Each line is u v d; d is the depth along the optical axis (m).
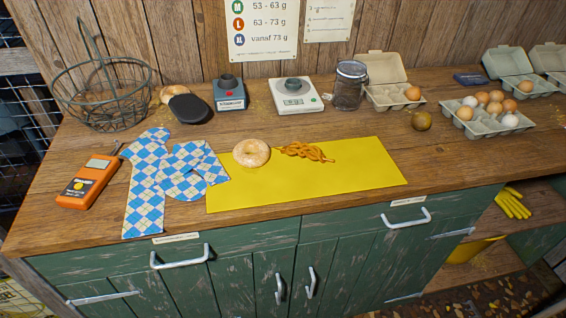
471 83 1.024
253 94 0.934
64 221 0.584
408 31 1.019
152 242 0.631
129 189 0.645
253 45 0.936
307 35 0.951
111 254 0.629
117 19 0.810
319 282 0.944
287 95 0.895
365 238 0.817
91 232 0.570
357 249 0.850
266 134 0.799
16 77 1.024
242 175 0.689
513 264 1.414
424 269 1.062
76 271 0.642
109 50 0.858
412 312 1.341
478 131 0.829
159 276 0.726
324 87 0.981
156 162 0.704
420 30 1.026
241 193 0.651
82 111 0.838
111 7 0.788
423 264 1.029
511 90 1.008
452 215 0.836
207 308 0.899
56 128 1.164
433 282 1.338
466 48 1.115
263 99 0.917
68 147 0.733
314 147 0.734
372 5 0.934
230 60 0.952
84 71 0.880
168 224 0.591
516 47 1.080
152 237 0.598
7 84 1.180
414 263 1.006
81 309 0.752
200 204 0.629
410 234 0.861
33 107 1.083
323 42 0.982
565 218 1.137
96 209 0.608
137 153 0.717
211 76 0.977
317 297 1.023
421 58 1.103
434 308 1.363
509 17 1.065
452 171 0.730
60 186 0.645
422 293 1.219
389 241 0.859
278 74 1.025
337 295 1.049
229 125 0.820
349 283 1.000
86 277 0.665
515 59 1.107
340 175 0.702
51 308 0.988
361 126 0.841
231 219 0.614
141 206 0.614
